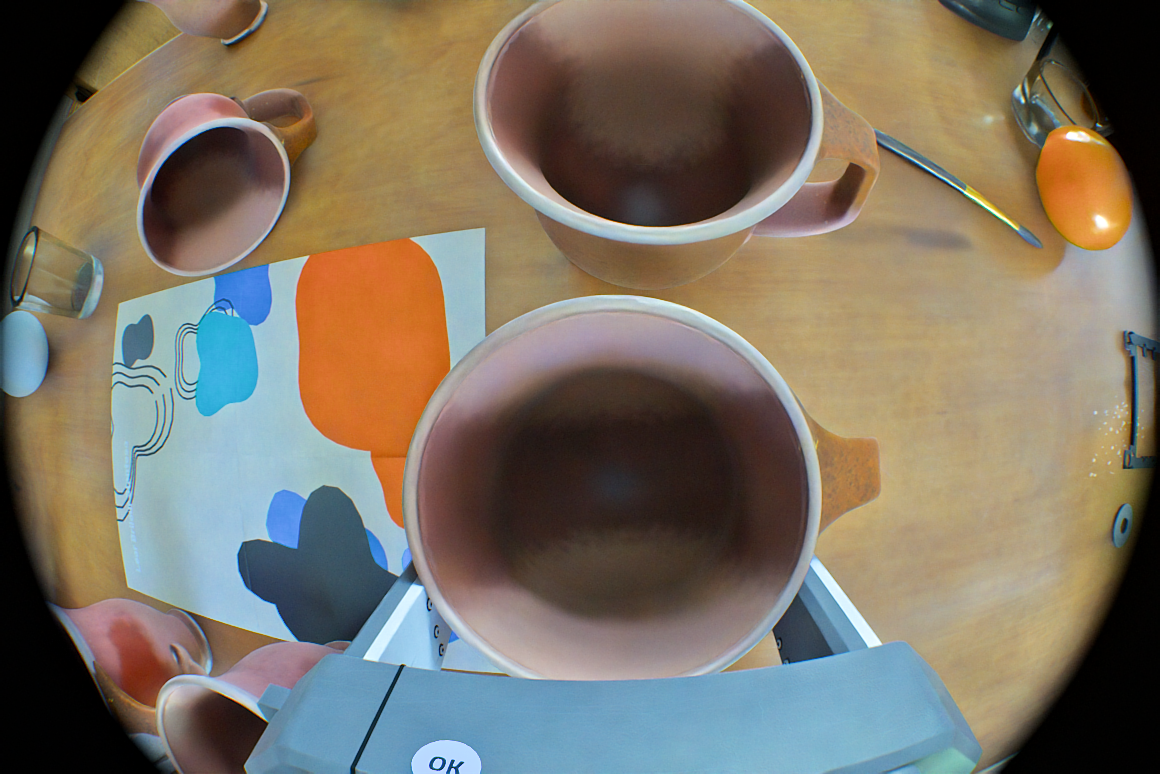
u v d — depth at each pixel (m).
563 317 0.117
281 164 0.234
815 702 0.055
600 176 0.214
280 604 0.231
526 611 0.125
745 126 0.159
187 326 0.259
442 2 0.271
